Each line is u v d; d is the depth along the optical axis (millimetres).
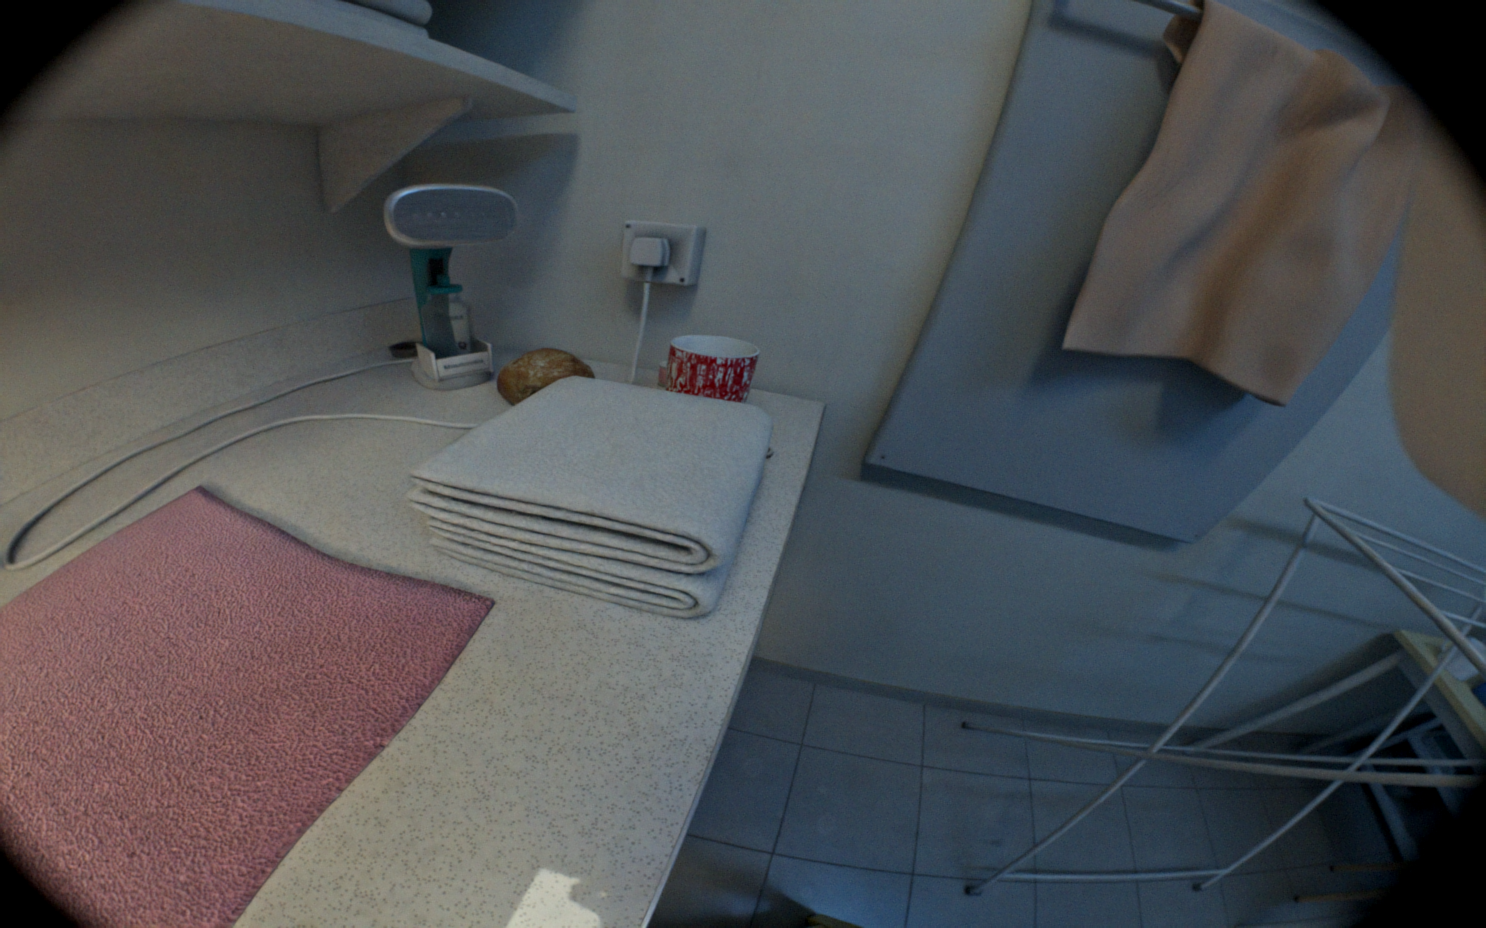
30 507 185
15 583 134
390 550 241
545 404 263
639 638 217
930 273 420
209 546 205
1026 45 220
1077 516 560
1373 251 174
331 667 164
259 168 293
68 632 126
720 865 637
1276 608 542
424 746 147
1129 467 460
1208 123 184
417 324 611
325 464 306
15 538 155
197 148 225
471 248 525
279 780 112
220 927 56
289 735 130
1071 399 434
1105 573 610
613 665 200
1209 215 235
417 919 85
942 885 598
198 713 124
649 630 222
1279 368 271
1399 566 398
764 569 274
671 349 404
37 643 112
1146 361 378
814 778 826
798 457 409
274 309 401
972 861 642
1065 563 620
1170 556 552
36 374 189
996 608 726
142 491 229
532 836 123
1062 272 353
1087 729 941
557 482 193
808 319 492
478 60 224
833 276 451
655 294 517
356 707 150
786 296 480
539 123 391
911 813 752
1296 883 411
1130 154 256
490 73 241
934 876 617
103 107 119
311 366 469
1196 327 319
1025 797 774
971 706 977
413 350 535
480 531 217
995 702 954
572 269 518
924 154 338
